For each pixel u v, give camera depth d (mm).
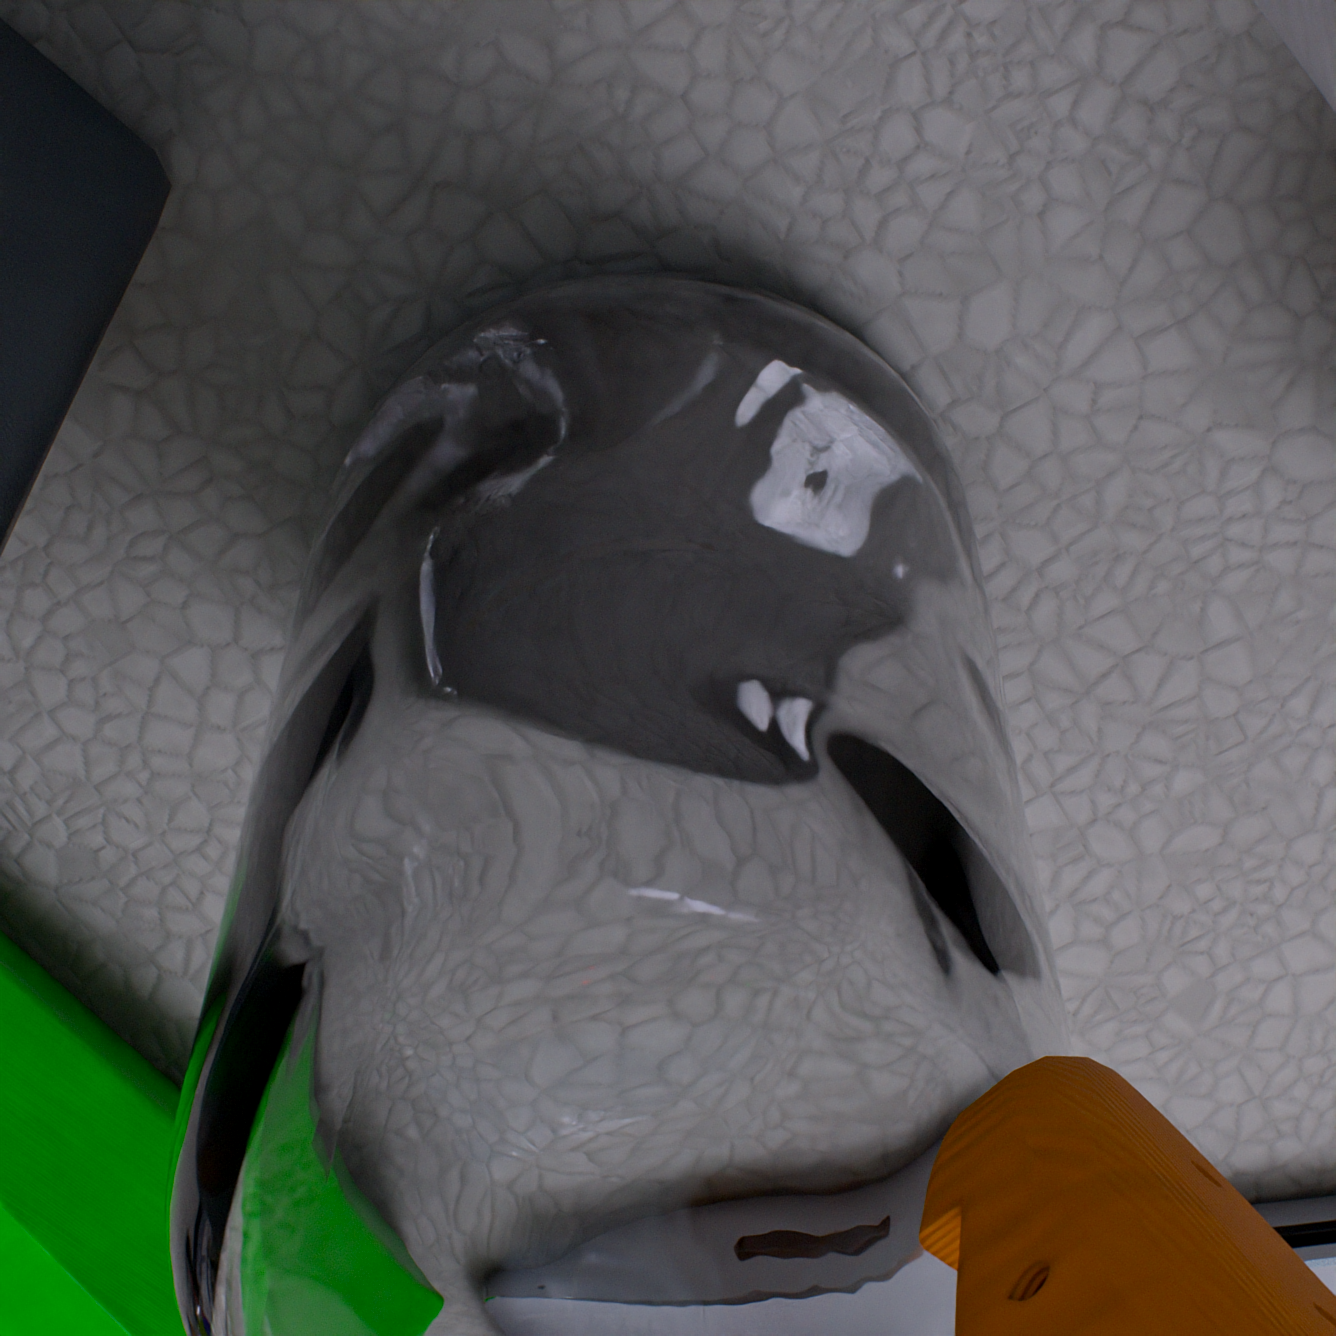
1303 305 148
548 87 142
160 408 153
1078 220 145
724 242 147
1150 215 145
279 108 143
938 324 149
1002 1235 77
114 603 161
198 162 144
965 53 140
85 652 163
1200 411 152
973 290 148
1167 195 144
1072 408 152
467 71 141
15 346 111
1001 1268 75
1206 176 144
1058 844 170
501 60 141
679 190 145
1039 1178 77
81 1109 164
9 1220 159
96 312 121
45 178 125
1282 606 159
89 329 119
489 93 142
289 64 141
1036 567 158
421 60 141
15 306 114
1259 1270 70
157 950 176
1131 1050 179
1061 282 148
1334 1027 178
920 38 140
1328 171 143
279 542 158
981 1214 79
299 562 159
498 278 148
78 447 155
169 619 161
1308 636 160
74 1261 160
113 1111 165
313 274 148
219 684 164
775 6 139
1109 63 140
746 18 139
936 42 140
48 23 140
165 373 152
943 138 143
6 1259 160
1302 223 145
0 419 106
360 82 142
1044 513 156
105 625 162
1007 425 153
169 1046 181
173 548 158
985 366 151
